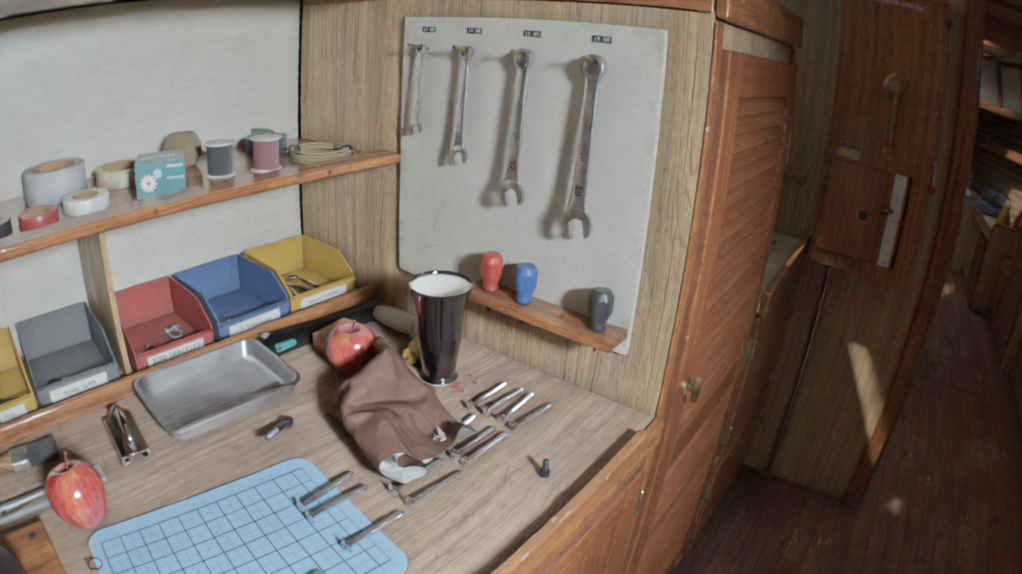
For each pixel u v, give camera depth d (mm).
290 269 1199
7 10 541
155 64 872
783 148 1033
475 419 787
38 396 654
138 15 815
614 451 733
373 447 638
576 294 833
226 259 1065
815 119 1588
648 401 810
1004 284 2901
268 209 1152
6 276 728
